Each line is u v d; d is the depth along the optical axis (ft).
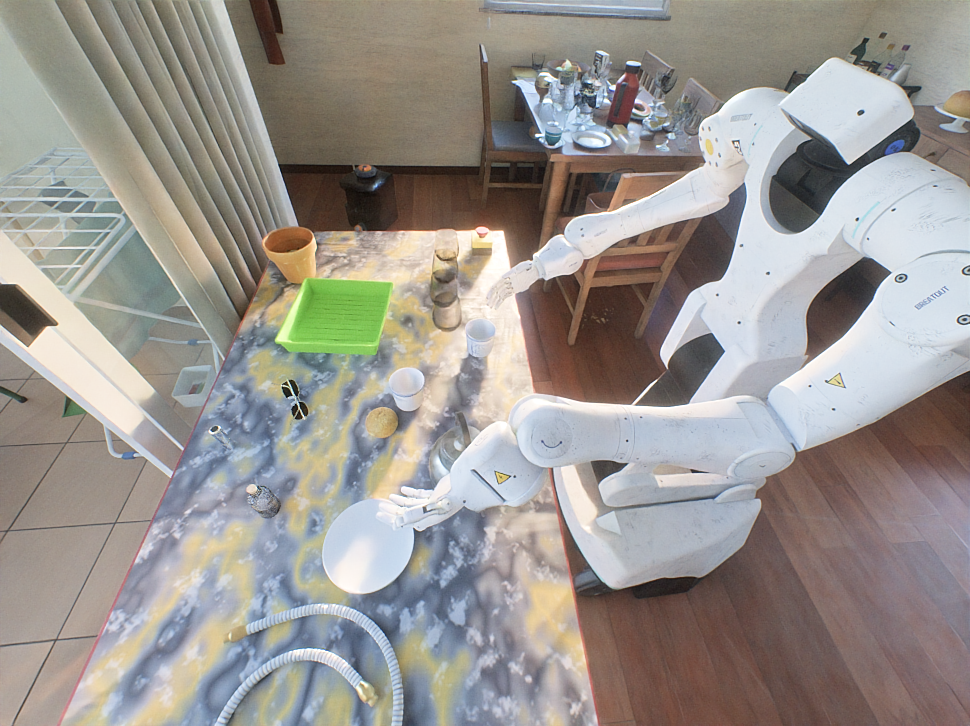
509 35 8.687
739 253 2.232
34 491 4.875
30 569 4.337
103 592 4.228
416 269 4.335
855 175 1.577
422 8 8.233
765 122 1.958
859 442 5.888
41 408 5.607
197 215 3.362
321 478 2.764
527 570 2.449
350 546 2.469
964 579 4.728
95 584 4.271
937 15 7.835
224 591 2.304
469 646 2.190
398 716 1.958
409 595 2.333
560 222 6.649
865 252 1.611
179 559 2.400
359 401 3.191
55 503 4.791
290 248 4.114
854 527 5.062
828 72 1.595
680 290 8.023
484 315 3.913
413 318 3.838
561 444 1.695
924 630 4.368
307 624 2.220
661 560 3.541
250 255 4.258
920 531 5.072
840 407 1.593
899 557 4.852
